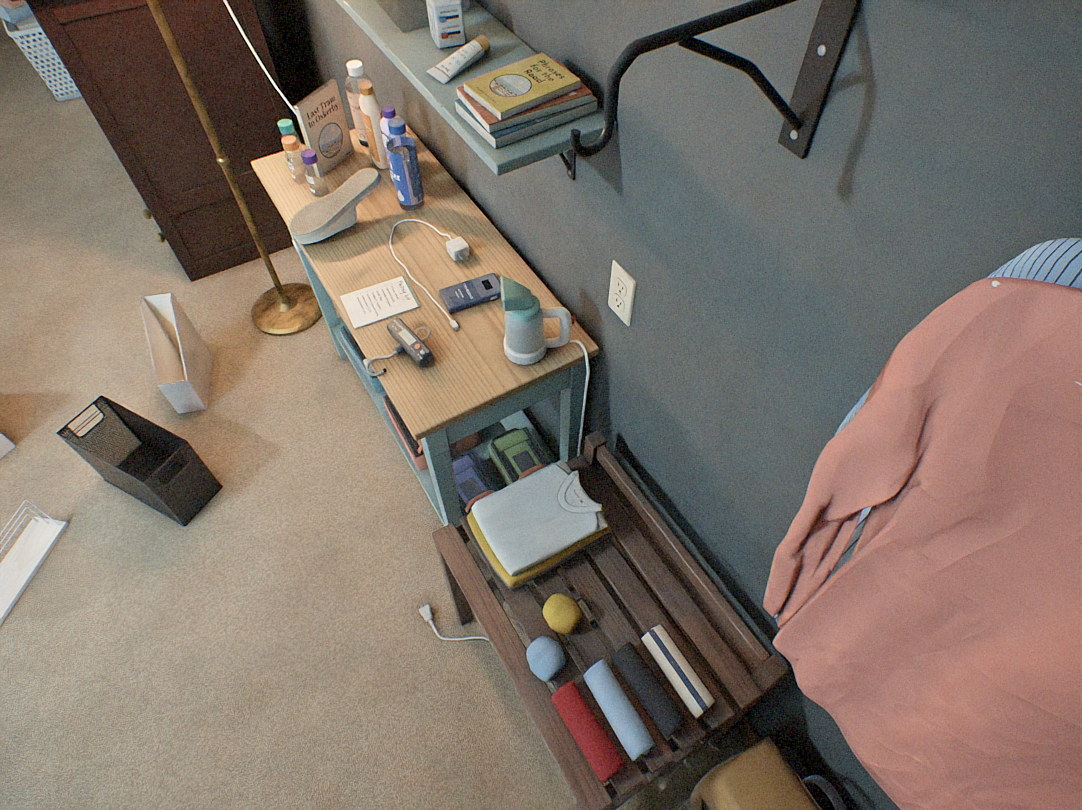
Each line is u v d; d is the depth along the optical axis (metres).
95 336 2.454
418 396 1.335
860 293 0.774
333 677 1.758
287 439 2.189
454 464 1.855
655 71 0.918
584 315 1.444
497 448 1.885
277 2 2.709
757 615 1.340
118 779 1.632
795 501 1.060
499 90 1.005
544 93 0.999
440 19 1.123
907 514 0.554
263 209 2.565
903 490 0.551
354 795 1.605
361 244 1.599
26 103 3.332
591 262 1.313
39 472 2.126
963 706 0.600
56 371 2.361
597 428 1.658
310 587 1.899
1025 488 0.467
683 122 0.912
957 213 0.638
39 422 2.236
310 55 2.608
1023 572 0.499
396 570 1.926
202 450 2.168
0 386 2.324
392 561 1.942
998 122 0.575
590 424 1.688
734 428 1.121
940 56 0.593
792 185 0.794
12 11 3.088
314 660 1.784
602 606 1.351
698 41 0.586
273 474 2.114
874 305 0.764
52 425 2.229
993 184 0.599
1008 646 0.532
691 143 0.916
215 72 2.165
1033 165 0.566
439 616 1.848
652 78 0.930
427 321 1.453
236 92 2.236
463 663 1.775
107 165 3.047
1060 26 0.513
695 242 0.999
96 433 2.017
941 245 0.665
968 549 0.528
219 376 2.344
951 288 0.675
